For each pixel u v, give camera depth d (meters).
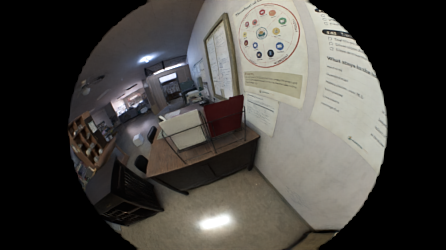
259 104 0.689
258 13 0.163
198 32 0.969
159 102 3.979
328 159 0.265
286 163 0.616
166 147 0.803
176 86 7.062
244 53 0.528
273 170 0.822
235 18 0.300
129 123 4.487
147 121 3.730
